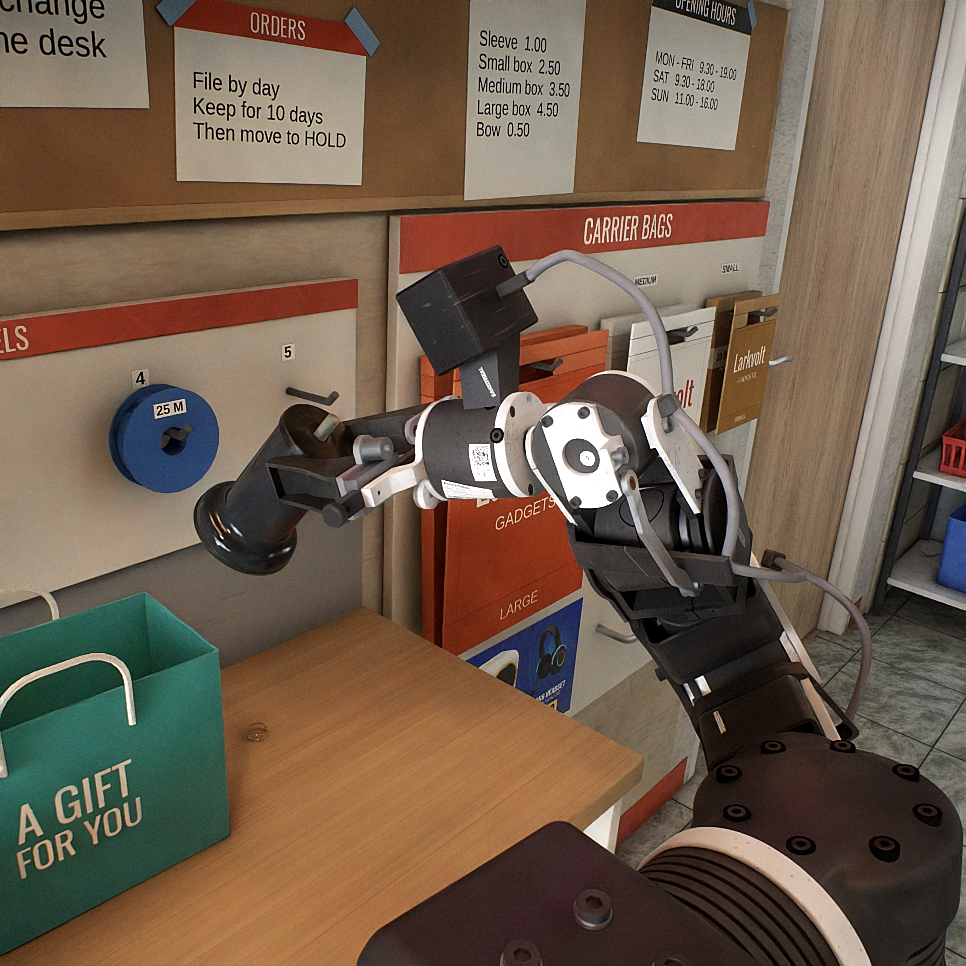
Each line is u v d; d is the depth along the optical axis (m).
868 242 2.308
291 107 0.836
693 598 0.511
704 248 1.473
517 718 0.923
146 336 0.783
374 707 0.926
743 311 1.506
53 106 0.679
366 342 1.009
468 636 1.176
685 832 0.351
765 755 0.397
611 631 1.551
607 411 0.433
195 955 0.637
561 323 1.237
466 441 0.474
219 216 0.815
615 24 1.155
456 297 0.435
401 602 1.152
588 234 1.221
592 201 1.227
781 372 2.115
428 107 0.962
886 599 3.153
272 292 0.868
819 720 0.462
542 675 1.475
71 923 0.654
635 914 0.273
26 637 0.691
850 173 2.095
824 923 0.302
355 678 0.973
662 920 0.271
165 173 0.764
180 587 0.901
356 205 0.928
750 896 0.307
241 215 0.832
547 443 0.455
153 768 0.670
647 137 1.278
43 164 0.687
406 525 1.117
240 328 0.855
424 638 1.162
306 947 0.650
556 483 0.462
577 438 0.446
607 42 1.153
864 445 2.690
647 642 0.523
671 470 0.448
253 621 0.987
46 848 0.623
